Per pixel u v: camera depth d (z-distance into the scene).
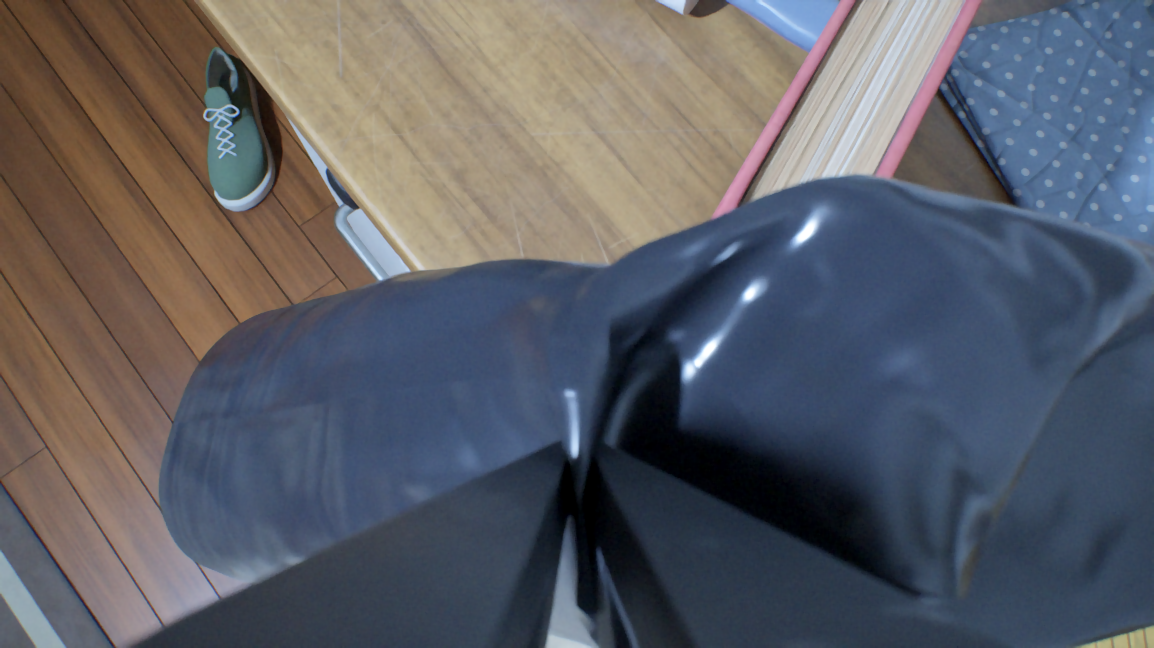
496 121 0.400
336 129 0.396
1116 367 0.097
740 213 0.083
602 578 0.082
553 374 0.084
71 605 1.131
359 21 0.413
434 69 0.407
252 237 1.290
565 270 0.098
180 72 1.363
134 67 1.363
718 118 0.405
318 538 0.150
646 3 0.421
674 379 0.093
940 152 0.404
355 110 0.399
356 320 0.147
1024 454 0.068
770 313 0.083
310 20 0.412
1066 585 0.104
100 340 1.237
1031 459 0.104
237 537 0.185
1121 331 0.081
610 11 0.419
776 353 0.079
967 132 0.408
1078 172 0.399
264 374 0.185
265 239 1.290
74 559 1.152
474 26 0.414
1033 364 0.068
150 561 1.155
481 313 0.105
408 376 0.121
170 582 1.148
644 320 0.084
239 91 1.269
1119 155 0.402
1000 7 0.428
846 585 0.053
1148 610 0.104
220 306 1.258
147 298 1.257
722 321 0.089
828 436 0.070
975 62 0.412
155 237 1.284
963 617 0.105
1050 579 0.105
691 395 0.091
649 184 0.394
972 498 0.064
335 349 0.151
